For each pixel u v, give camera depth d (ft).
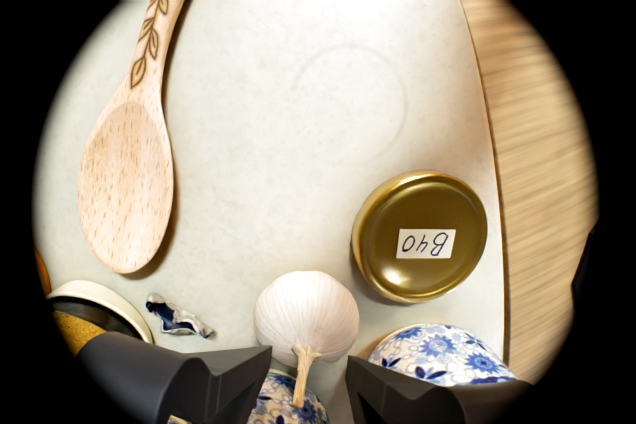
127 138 0.401
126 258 0.446
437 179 0.429
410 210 0.446
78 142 0.422
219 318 0.533
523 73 0.818
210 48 0.397
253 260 0.500
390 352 0.461
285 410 0.433
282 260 0.503
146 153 0.411
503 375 0.348
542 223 0.982
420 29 0.402
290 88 0.421
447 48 0.411
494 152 0.903
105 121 0.382
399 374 0.242
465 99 0.436
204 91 0.415
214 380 0.164
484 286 0.543
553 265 1.044
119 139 0.400
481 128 0.451
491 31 0.777
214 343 0.551
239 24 0.389
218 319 0.534
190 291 0.513
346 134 0.445
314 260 0.506
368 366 0.271
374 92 0.428
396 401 0.183
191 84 0.411
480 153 0.463
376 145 0.452
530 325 1.133
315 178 0.463
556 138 0.887
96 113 0.412
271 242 0.492
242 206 0.470
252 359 0.248
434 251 0.466
